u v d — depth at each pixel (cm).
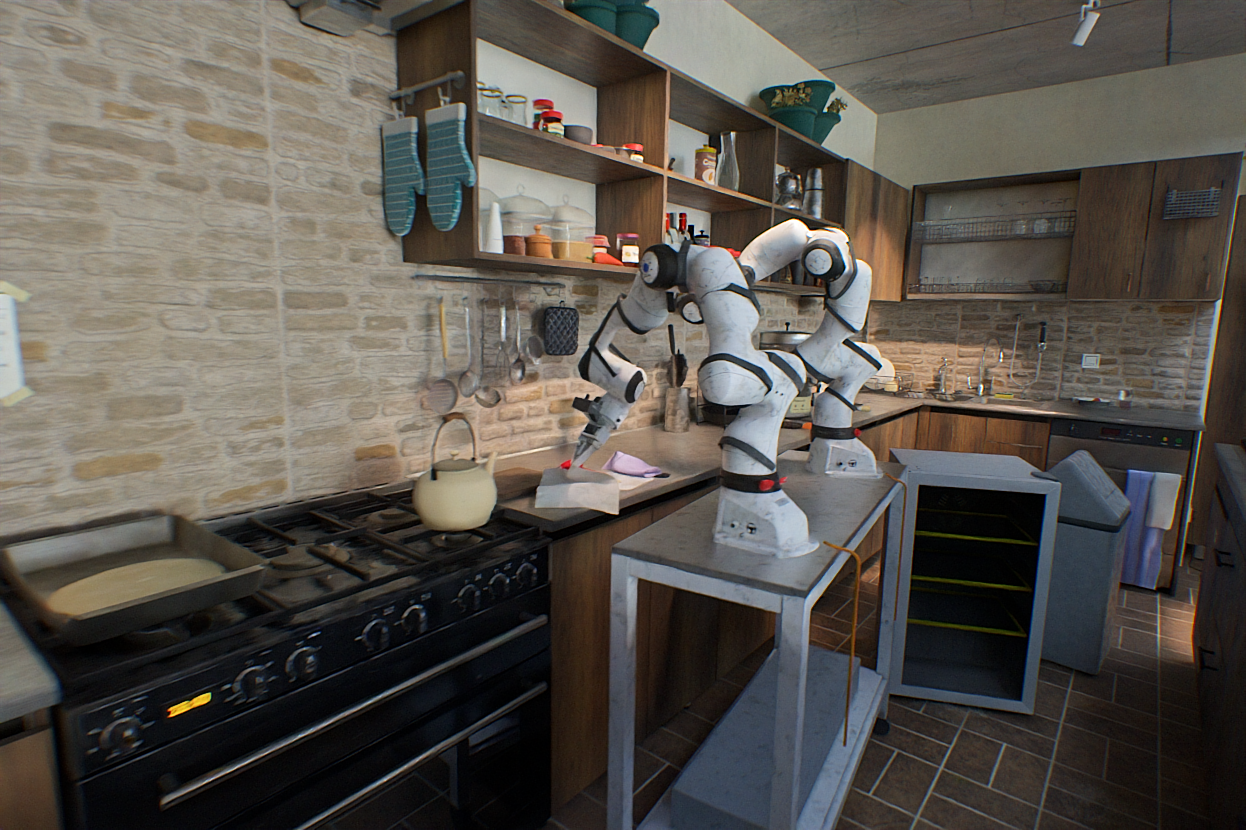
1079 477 257.2
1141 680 259.7
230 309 153.0
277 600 114.5
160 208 140.1
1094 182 365.3
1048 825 184.0
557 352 227.4
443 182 161.5
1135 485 339.2
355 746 120.4
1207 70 354.7
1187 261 344.5
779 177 323.7
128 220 136.5
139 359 140.5
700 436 269.0
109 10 130.1
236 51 148.1
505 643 147.3
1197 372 369.3
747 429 133.7
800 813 156.4
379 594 123.6
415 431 195.7
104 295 134.6
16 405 126.0
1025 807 190.6
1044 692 249.9
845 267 175.0
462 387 199.6
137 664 95.1
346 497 174.4
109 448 137.9
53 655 95.2
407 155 169.4
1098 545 254.8
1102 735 224.6
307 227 164.7
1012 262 418.3
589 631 175.2
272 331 161.0
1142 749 217.6
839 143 416.5
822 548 132.2
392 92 178.3
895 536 211.1
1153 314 379.1
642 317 161.8
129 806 93.2
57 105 125.7
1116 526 250.7
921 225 442.0
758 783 152.5
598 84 233.5
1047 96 399.8
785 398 134.6
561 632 166.4
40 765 87.2
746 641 250.9
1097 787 199.4
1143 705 242.7
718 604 230.8
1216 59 352.1
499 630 145.5
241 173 152.0
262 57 152.8
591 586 173.8
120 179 134.3
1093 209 366.8
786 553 126.7
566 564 165.1
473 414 211.3
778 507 131.2
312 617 113.9
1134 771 206.8
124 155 134.7
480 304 208.9
